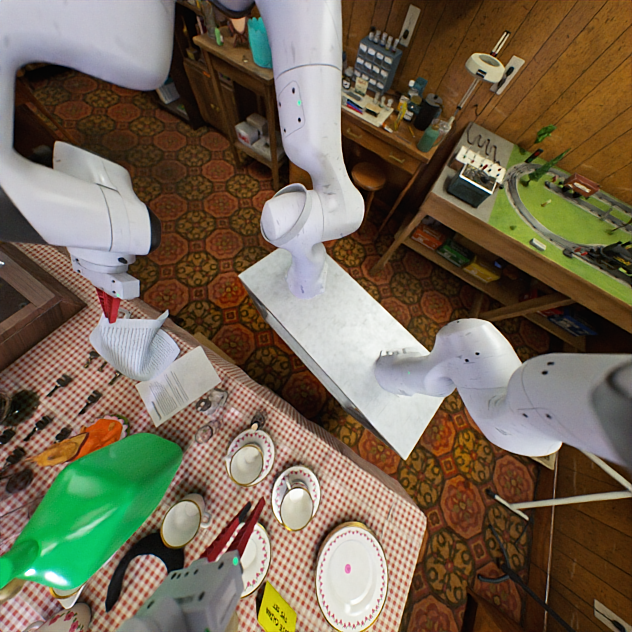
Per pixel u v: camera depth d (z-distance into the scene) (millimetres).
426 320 1538
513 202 896
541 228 852
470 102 1062
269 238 372
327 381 1134
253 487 465
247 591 394
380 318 708
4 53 145
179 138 1836
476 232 882
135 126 1809
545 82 896
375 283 1589
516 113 1008
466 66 730
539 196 944
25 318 452
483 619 899
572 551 1003
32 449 434
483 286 1459
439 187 860
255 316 1357
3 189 173
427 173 1435
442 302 1618
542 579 1028
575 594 880
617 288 797
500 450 1280
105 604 356
